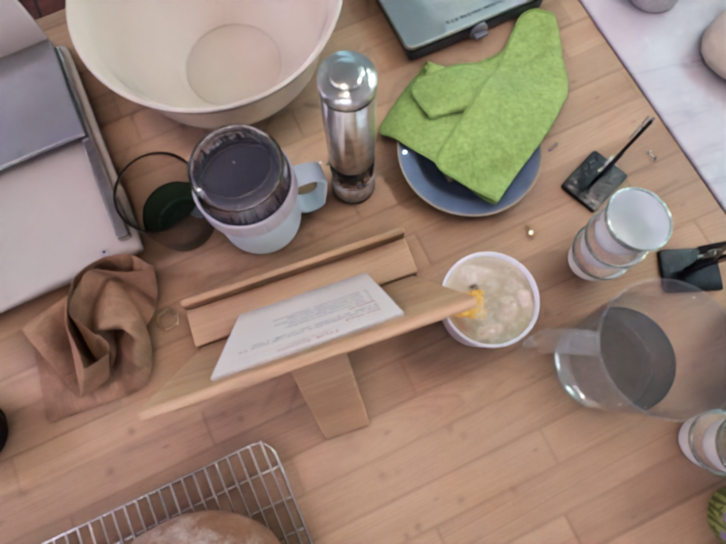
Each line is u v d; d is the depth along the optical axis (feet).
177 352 1.961
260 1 2.223
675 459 1.833
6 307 1.932
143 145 2.175
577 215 2.061
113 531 1.813
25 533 1.817
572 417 1.874
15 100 2.052
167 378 1.938
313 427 1.884
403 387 1.912
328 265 1.984
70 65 2.167
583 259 1.878
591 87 2.199
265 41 2.249
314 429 1.882
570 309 1.970
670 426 1.860
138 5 2.100
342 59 1.432
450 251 2.035
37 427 1.904
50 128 2.019
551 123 2.072
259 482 1.842
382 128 2.145
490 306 1.762
